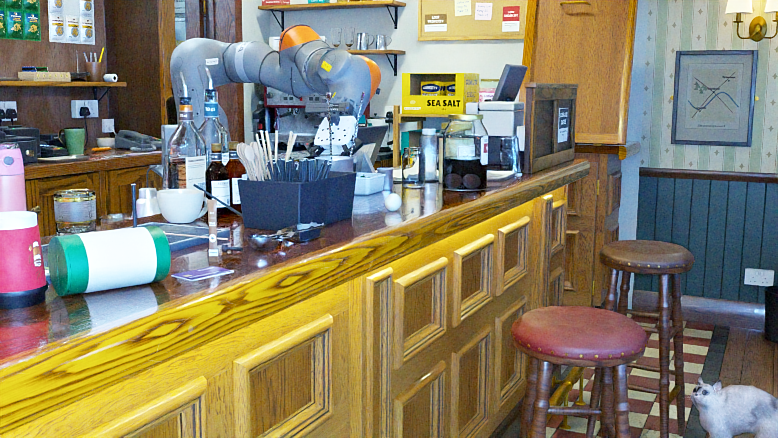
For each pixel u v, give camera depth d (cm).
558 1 448.2
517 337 201.4
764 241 451.6
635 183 477.2
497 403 281.1
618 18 433.9
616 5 434.8
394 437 205.1
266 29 566.1
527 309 313.2
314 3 529.2
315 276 143.6
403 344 202.2
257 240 149.1
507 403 297.5
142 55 424.9
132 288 122.1
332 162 192.7
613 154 454.1
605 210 444.5
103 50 407.8
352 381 181.2
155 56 421.3
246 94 550.4
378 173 238.5
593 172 438.9
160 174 269.5
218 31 536.7
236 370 140.7
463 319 241.2
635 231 480.9
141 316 107.4
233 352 140.9
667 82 462.1
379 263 167.5
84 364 96.0
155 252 121.5
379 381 190.4
